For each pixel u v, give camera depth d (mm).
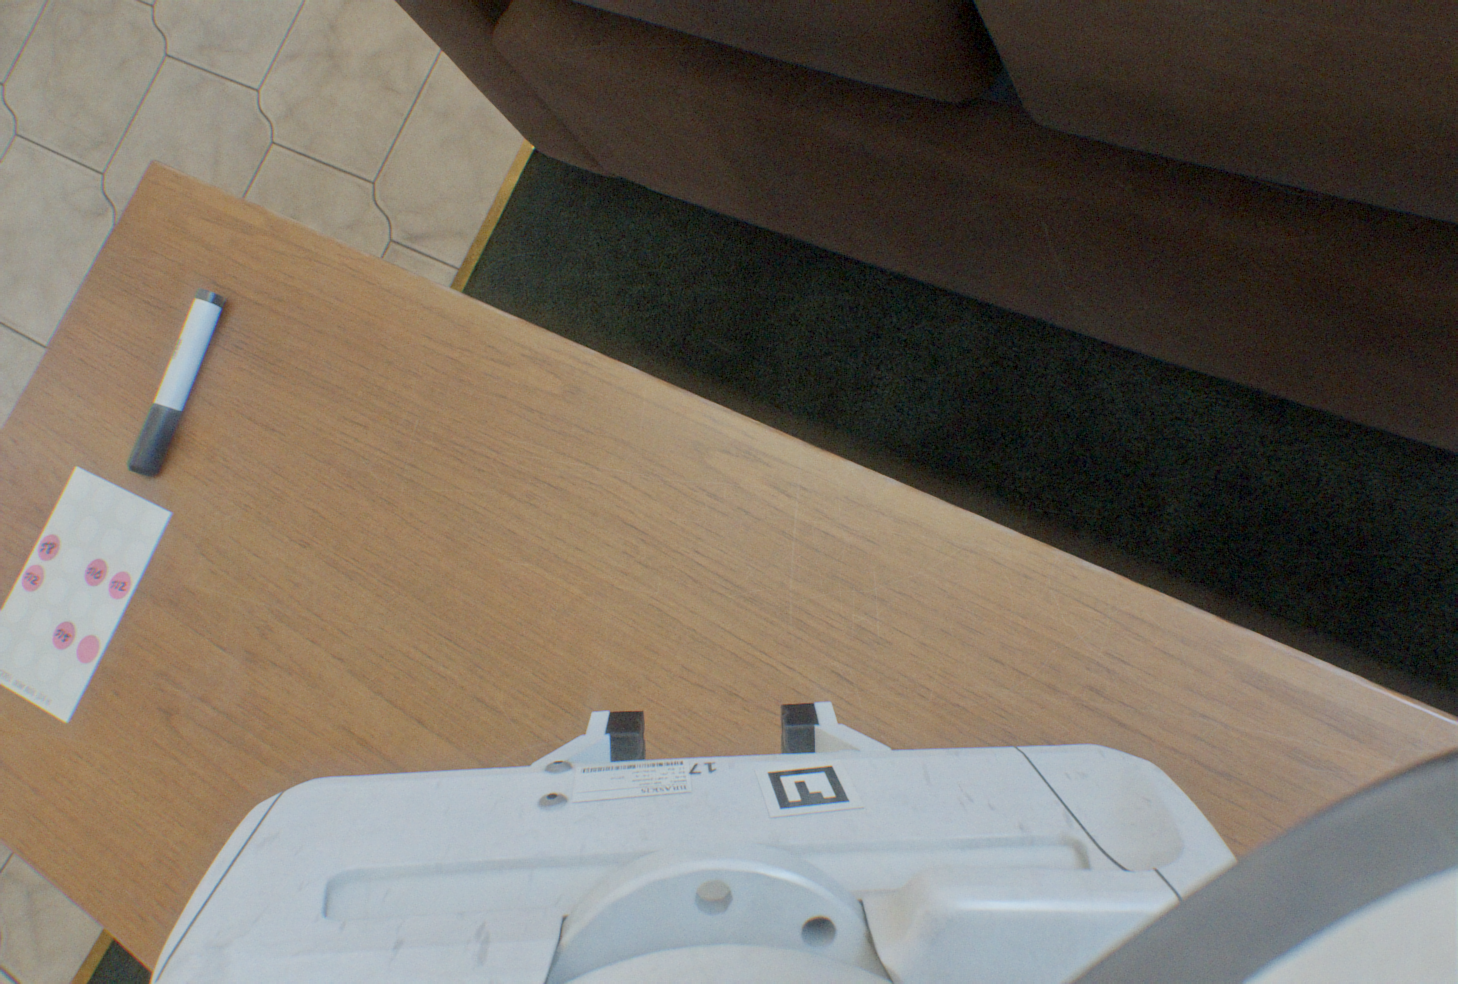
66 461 727
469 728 575
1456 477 1088
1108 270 966
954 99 910
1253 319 927
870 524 523
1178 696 459
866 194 1062
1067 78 738
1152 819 194
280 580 643
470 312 640
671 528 561
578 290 1515
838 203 1122
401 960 164
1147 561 1168
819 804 206
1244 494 1150
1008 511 1231
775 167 1111
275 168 1778
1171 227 858
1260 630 1115
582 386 601
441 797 213
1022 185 909
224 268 718
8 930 1595
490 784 218
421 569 610
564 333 1507
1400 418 995
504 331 628
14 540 725
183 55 1914
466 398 627
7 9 2090
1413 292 789
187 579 668
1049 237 959
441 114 1679
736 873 165
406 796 214
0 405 1868
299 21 1834
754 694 524
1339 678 440
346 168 1723
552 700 562
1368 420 1036
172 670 655
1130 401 1213
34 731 680
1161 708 460
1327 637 1094
